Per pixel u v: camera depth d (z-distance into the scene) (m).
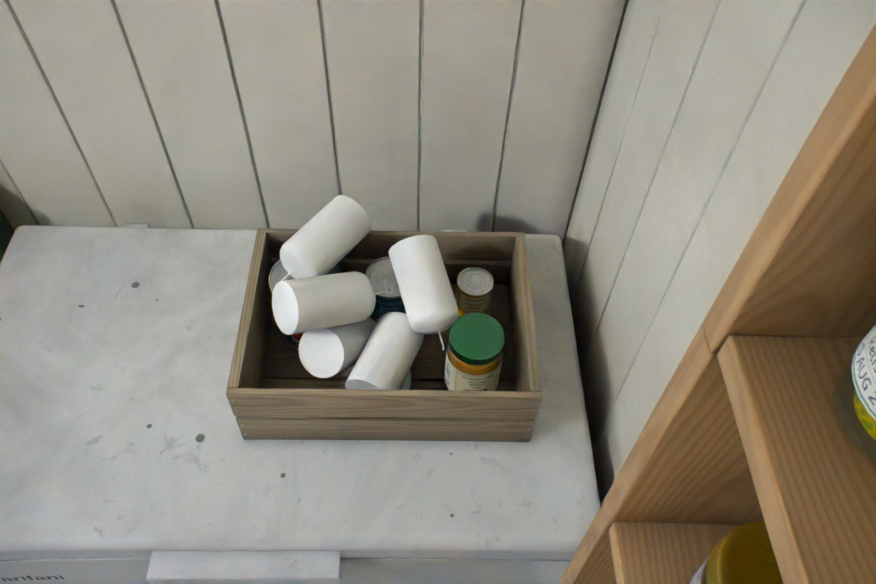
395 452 1.031
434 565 1.027
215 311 1.170
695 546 0.543
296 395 0.939
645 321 0.918
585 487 1.007
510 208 1.348
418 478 1.009
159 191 1.319
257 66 1.108
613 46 1.080
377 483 1.004
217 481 1.002
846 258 0.310
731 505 0.526
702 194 0.744
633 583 0.526
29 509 0.977
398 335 1.009
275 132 1.209
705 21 0.746
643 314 0.926
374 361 0.983
